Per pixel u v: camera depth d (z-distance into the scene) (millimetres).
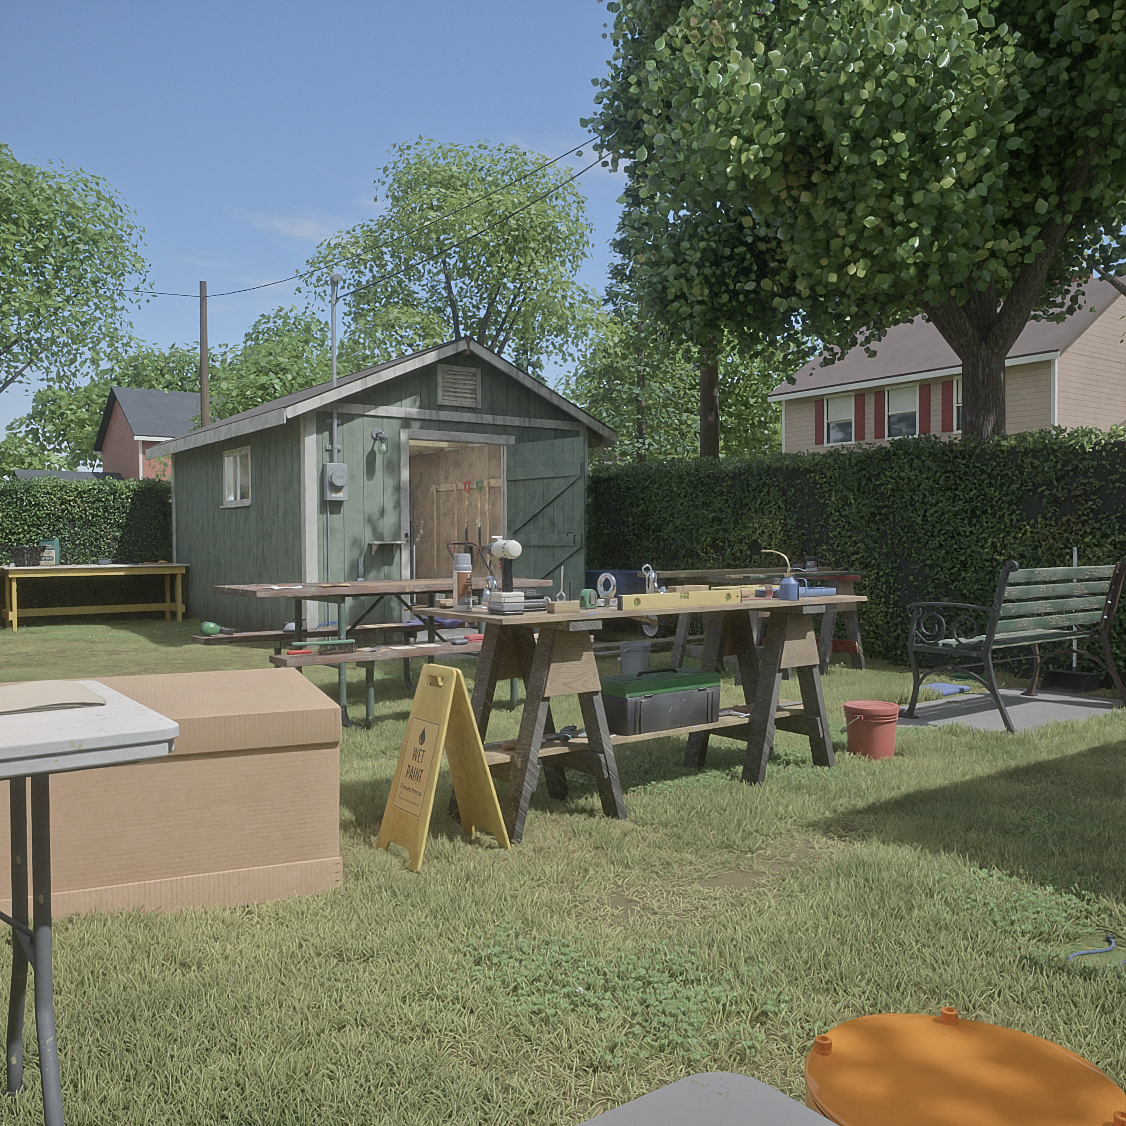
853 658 7314
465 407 10013
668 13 8466
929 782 3942
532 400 10496
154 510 12504
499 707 5849
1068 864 2886
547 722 3754
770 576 6641
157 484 12546
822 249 6835
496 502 12219
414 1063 1856
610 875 2947
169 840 2669
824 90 5907
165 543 12524
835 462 8266
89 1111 1666
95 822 2598
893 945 2453
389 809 3216
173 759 2670
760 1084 484
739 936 2463
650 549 10170
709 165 6713
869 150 5917
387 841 3177
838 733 4942
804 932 2463
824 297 8964
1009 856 2979
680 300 9255
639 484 10220
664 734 3780
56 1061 1478
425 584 5822
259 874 2751
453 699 3201
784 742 4668
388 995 2150
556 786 3809
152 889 2644
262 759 2759
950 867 2879
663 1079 1835
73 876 2580
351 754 4463
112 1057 1855
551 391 10395
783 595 3953
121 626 11346
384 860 3102
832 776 4037
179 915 2571
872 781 3958
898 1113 945
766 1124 451
